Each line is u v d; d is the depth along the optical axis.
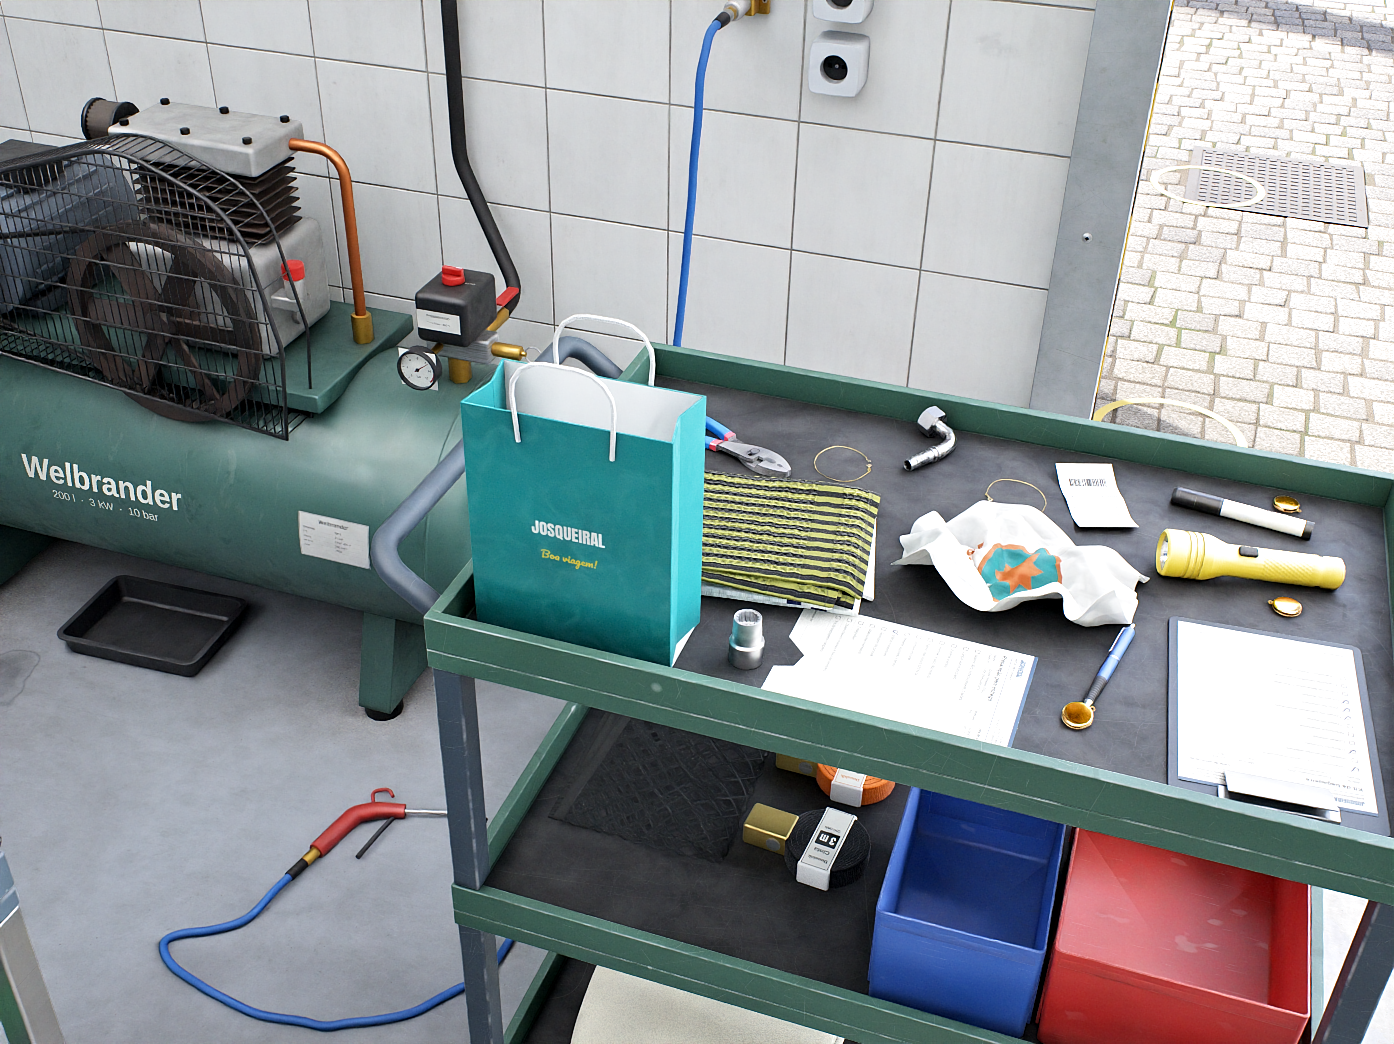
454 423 2.234
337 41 2.346
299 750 2.428
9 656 2.611
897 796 1.620
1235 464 1.536
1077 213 2.025
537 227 2.405
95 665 2.595
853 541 1.394
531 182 2.365
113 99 2.547
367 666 2.460
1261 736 1.215
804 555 1.372
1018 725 1.225
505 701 2.538
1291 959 1.347
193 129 2.202
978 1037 1.324
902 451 1.581
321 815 2.309
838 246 2.250
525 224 2.409
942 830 1.562
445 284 2.205
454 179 2.408
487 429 1.193
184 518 2.357
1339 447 3.295
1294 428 3.363
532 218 2.399
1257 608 1.364
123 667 2.592
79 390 2.378
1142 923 1.475
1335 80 5.491
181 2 2.401
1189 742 1.208
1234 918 1.482
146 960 2.073
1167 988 1.267
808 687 1.259
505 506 1.230
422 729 2.476
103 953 2.082
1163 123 5.061
